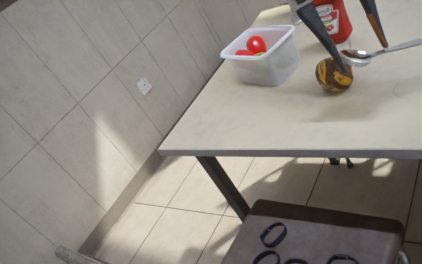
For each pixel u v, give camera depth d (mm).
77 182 2028
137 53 2350
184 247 1796
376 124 697
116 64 2233
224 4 2698
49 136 1921
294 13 1201
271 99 936
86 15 2096
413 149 617
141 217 2136
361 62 649
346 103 784
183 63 2647
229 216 1804
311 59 986
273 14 1348
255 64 951
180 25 2635
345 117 753
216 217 1842
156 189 2270
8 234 1764
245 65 990
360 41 935
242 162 2062
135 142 2320
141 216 2143
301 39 1098
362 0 622
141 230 2049
